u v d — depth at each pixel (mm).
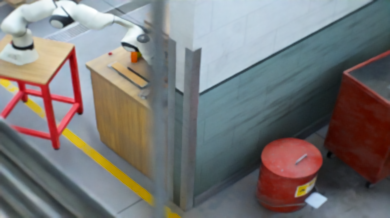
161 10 355
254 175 4597
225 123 3950
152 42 373
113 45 5520
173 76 3524
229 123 3982
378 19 4415
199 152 3970
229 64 3567
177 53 3381
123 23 3997
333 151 4575
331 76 4494
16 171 1186
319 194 4493
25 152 1218
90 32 5632
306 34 3904
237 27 3394
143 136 4249
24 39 4178
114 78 4142
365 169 4394
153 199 493
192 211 4370
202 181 4238
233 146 4207
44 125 4871
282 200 4263
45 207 1112
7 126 1211
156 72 390
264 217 4350
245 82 3797
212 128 3887
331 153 4651
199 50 3301
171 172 4175
